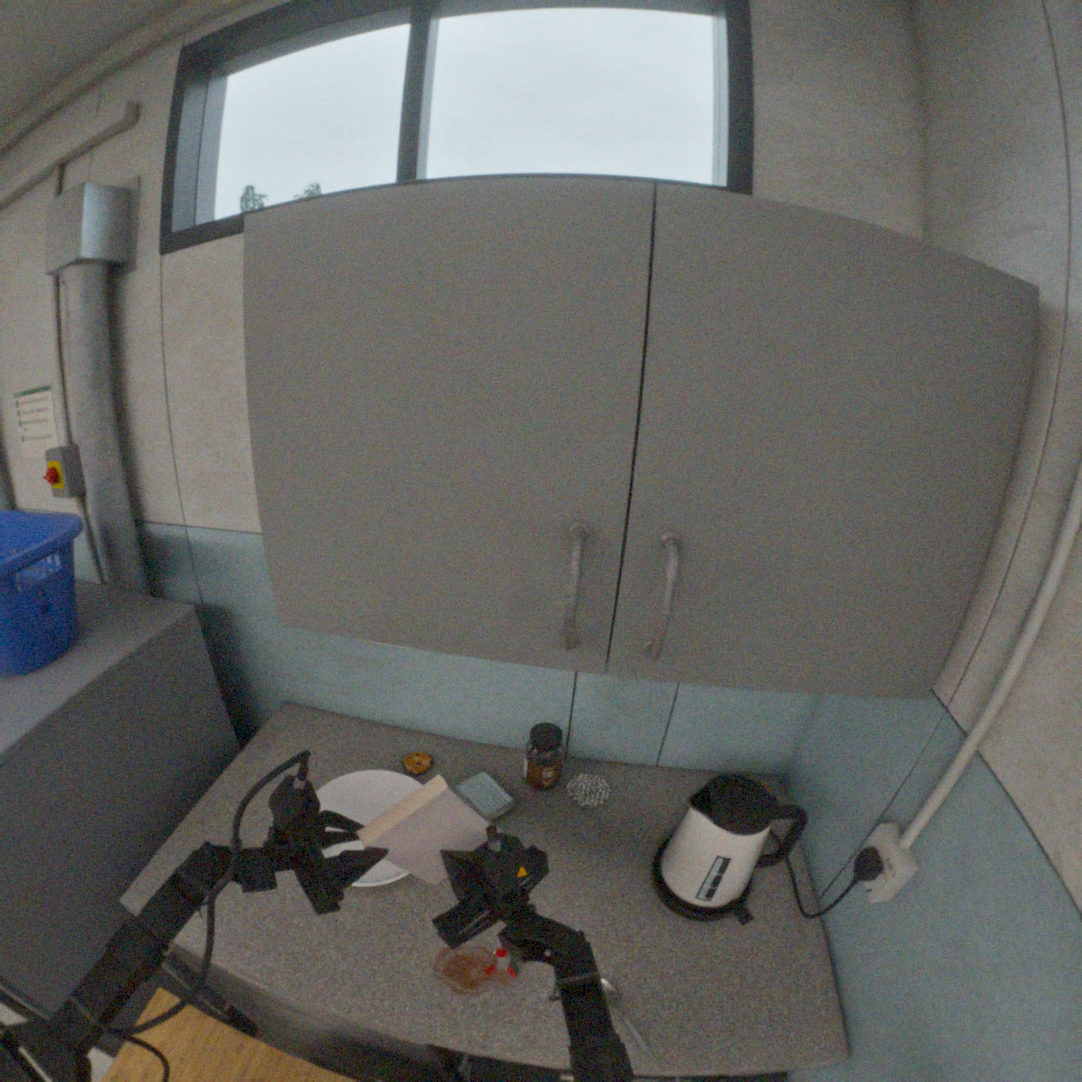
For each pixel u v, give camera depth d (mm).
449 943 413
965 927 325
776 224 344
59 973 416
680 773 962
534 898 693
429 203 386
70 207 557
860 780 647
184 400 833
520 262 399
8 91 440
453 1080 702
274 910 612
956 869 377
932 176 450
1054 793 273
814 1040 426
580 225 377
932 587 445
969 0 209
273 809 419
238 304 739
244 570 969
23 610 543
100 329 728
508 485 487
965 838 381
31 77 445
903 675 493
